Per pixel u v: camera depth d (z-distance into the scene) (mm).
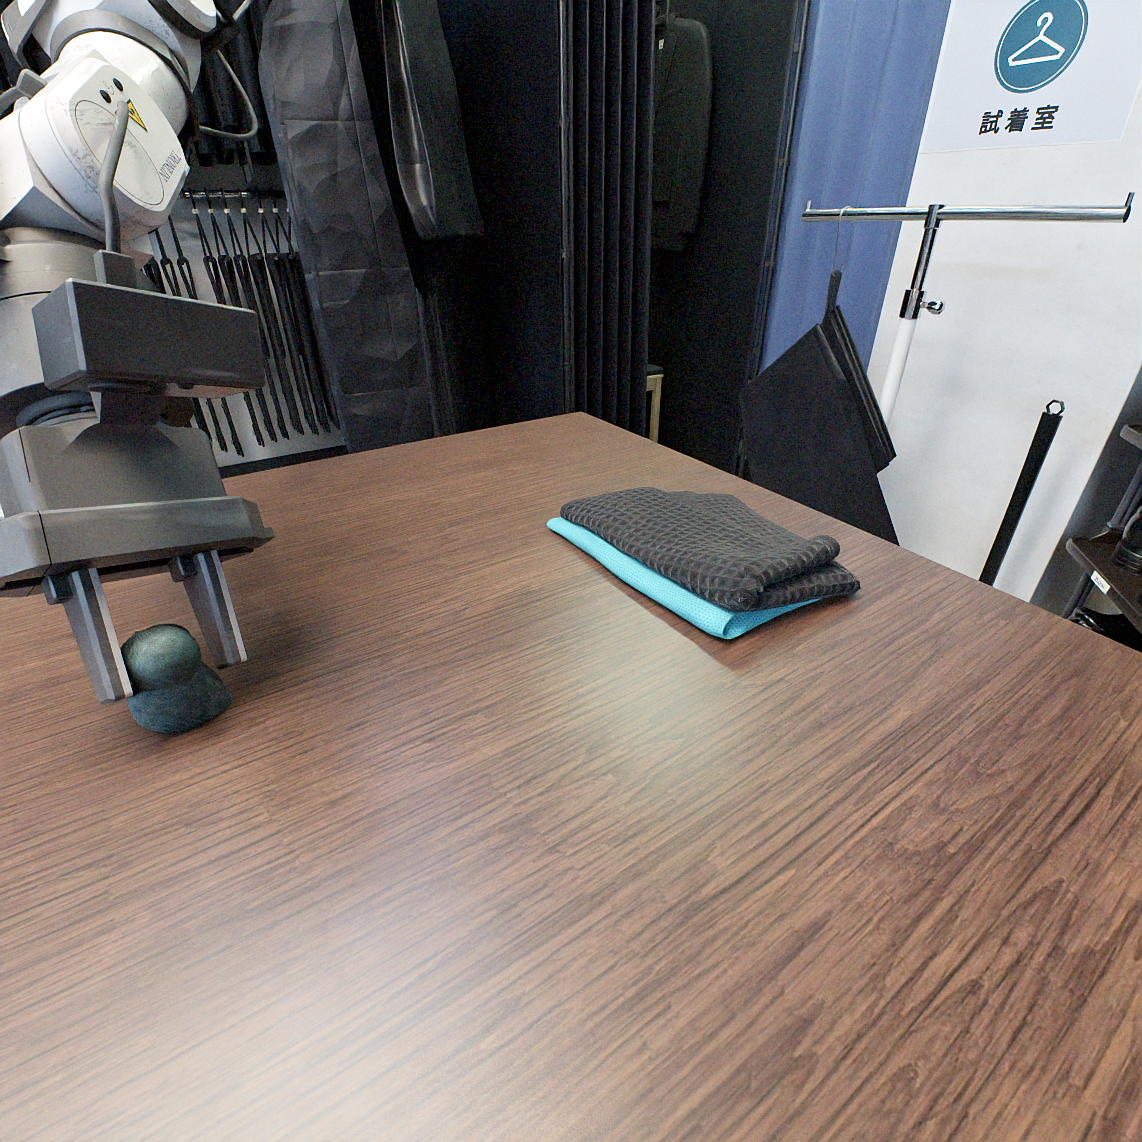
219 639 284
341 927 198
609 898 208
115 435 253
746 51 1819
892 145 1534
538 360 1864
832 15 1584
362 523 479
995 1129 149
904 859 220
